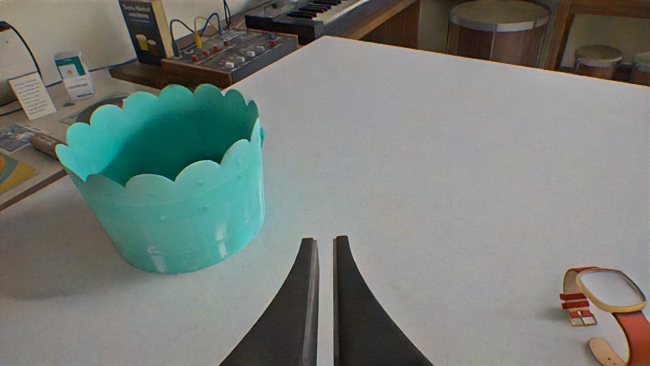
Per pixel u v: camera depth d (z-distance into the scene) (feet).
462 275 1.319
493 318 1.191
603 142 1.827
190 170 1.177
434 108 2.180
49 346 1.229
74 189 1.852
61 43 4.185
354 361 0.278
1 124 3.562
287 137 2.063
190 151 1.770
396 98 2.301
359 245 1.455
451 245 1.422
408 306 1.245
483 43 6.639
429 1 8.423
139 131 1.651
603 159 1.732
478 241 1.427
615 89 2.195
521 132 1.939
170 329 1.245
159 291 1.362
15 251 1.564
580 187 1.605
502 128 1.978
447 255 1.389
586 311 1.167
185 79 4.123
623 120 1.954
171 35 4.098
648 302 1.192
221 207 1.316
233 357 0.291
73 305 1.343
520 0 7.328
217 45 4.274
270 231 1.545
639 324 0.953
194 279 1.391
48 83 4.184
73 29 4.244
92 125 1.500
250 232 1.491
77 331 1.263
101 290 1.383
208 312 1.282
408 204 1.604
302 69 2.721
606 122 1.951
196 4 5.407
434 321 1.199
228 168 1.264
